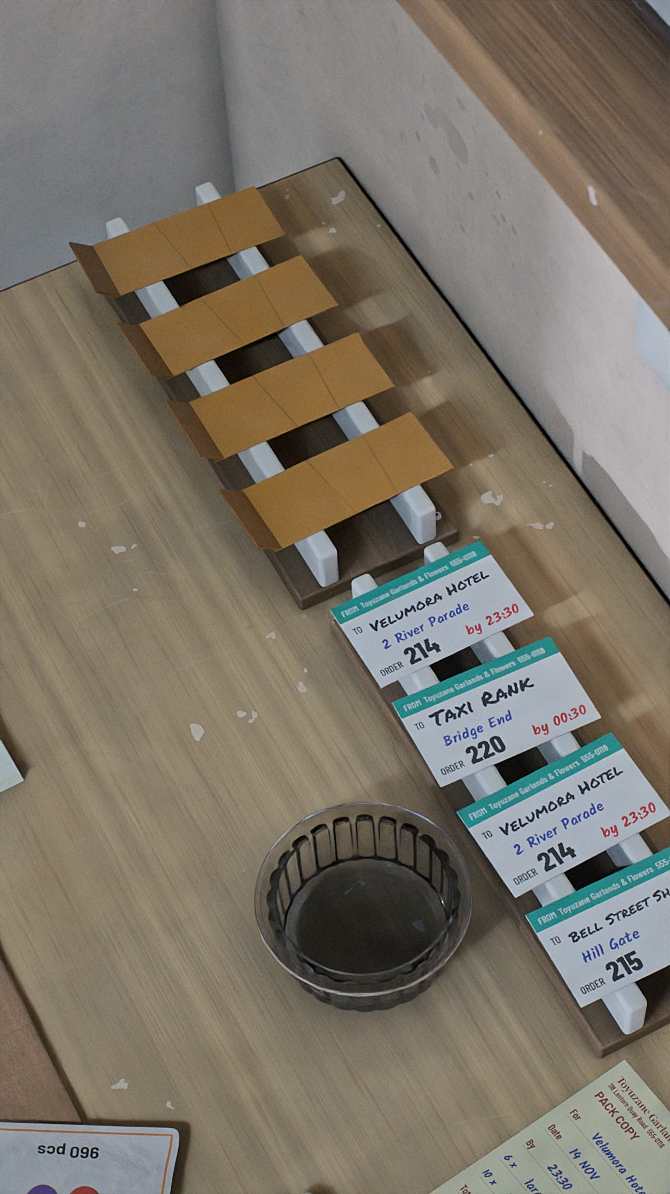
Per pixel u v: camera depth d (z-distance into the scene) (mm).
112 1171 1167
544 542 1393
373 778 1306
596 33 590
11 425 1465
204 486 1430
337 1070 1205
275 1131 1187
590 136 568
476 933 1247
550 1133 1176
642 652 1345
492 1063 1203
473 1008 1222
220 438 1396
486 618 1311
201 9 1711
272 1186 1170
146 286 1471
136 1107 1198
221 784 1309
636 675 1336
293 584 1370
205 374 1426
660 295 548
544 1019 1216
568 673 1288
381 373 1418
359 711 1332
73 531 1415
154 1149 1174
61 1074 1211
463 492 1417
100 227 1828
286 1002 1229
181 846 1287
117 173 1794
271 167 1751
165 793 1307
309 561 1366
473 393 1461
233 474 1418
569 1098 1187
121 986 1239
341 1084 1201
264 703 1338
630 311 1252
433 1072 1202
